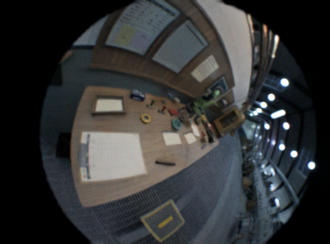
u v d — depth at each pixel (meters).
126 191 0.231
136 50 0.251
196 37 0.260
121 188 0.224
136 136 0.385
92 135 0.222
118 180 0.231
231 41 0.277
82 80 0.190
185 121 0.814
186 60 0.436
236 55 0.425
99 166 0.200
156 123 0.534
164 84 0.596
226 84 0.859
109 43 0.125
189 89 0.777
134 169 0.301
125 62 0.288
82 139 0.179
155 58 0.353
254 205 3.122
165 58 0.377
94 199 0.121
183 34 0.232
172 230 0.711
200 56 0.422
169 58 0.386
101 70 0.244
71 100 0.206
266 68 0.606
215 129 2.135
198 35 0.245
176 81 0.617
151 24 0.129
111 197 0.175
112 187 0.201
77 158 0.139
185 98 0.942
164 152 0.466
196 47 0.339
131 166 0.298
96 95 0.267
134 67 0.352
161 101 0.703
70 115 0.270
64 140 0.261
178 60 0.421
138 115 0.459
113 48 0.164
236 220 1.847
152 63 0.382
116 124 0.335
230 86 0.932
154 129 0.498
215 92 0.600
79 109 0.191
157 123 0.540
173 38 0.250
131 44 0.202
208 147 0.893
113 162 0.251
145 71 0.418
